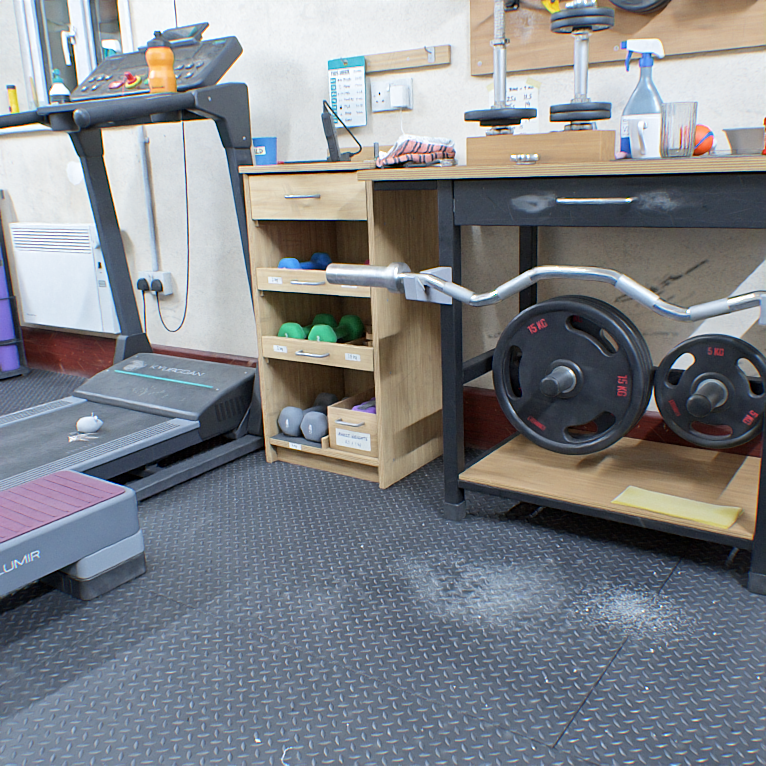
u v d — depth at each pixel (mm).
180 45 2547
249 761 1256
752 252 2004
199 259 3104
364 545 1946
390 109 2472
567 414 1962
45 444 2324
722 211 1532
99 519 1739
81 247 3336
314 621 1632
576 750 1250
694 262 2087
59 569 1774
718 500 1814
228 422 2575
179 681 1459
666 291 2144
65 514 1695
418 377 2355
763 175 1479
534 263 2252
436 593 1718
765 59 1891
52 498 1781
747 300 1419
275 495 2262
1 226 3701
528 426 2029
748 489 1866
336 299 2684
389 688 1416
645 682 1403
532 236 2222
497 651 1508
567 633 1556
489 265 2418
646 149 1842
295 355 2345
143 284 3225
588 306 1862
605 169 1612
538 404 1999
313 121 2654
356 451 2320
